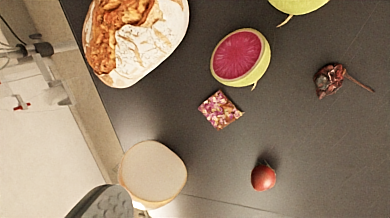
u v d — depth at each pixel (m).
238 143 0.377
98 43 0.330
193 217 0.539
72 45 0.863
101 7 0.296
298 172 0.348
